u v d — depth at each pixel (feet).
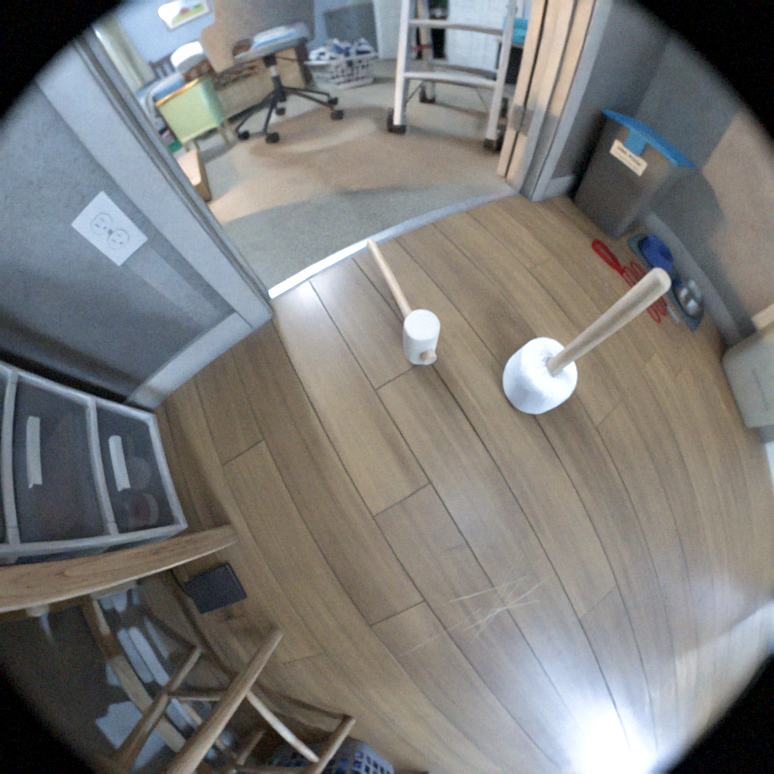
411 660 1.255
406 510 1.540
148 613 1.391
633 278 1.823
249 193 2.548
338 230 2.159
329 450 1.671
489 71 2.009
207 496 1.651
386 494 1.575
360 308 1.911
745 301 1.023
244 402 1.806
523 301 1.827
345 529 1.538
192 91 1.916
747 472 1.096
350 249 2.062
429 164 2.391
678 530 1.200
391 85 3.663
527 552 1.390
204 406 1.831
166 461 1.738
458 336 1.792
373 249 1.781
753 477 1.046
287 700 1.173
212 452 1.733
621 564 1.244
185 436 1.785
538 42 0.638
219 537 1.380
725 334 1.466
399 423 1.678
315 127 3.014
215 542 1.318
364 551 1.493
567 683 1.005
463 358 1.749
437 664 1.228
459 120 2.801
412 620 1.344
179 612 1.405
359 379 1.772
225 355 1.925
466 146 2.508
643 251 1.851
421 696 1.149
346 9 3.131
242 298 1.614
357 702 1.161
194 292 1.356
